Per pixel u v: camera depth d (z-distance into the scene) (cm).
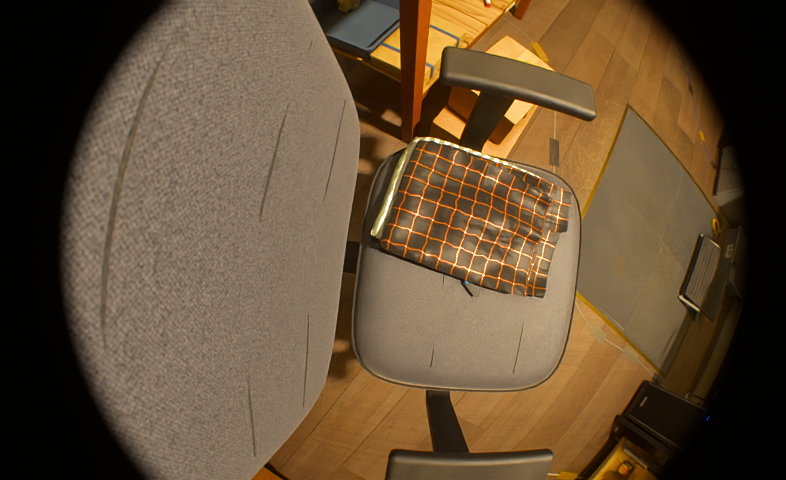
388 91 98.8
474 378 47.2
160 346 9.0
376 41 69.5
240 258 15.0
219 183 12.1
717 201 95.6
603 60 100.5
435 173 46.3
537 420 92.3
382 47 64.4
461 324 48.0
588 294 94.8
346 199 32.1
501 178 46.6
